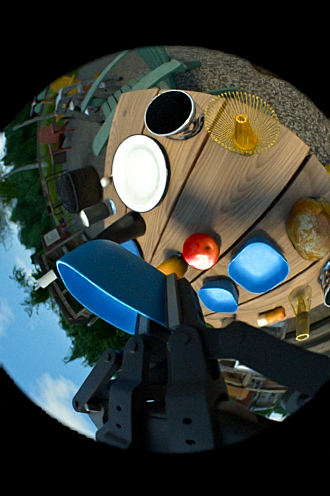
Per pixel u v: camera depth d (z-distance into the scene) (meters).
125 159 0.246
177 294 0.060
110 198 0.377
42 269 2.174
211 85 0.257
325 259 0.097
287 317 0.200
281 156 0.089
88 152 1.380
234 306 0.266
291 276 0.164
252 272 0.213
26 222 21.646
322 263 0.104
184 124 0.103
